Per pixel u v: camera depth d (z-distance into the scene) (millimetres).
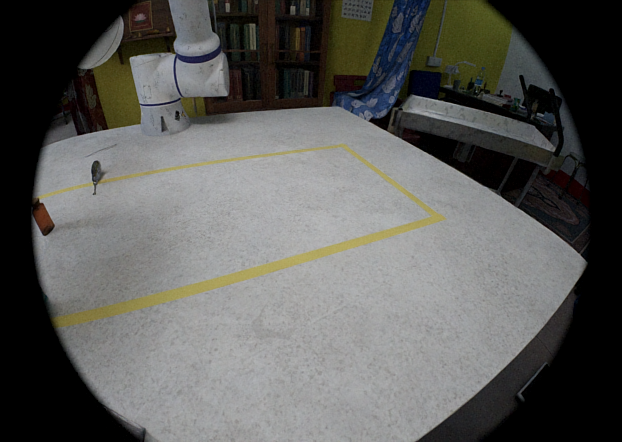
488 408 844
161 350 303
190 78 803
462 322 363
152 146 812
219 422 246
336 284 410
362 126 1101
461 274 442
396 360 316
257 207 567
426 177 743
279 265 435
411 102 1750
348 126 1086
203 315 350
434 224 558
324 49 1673
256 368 299
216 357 305
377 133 1038
